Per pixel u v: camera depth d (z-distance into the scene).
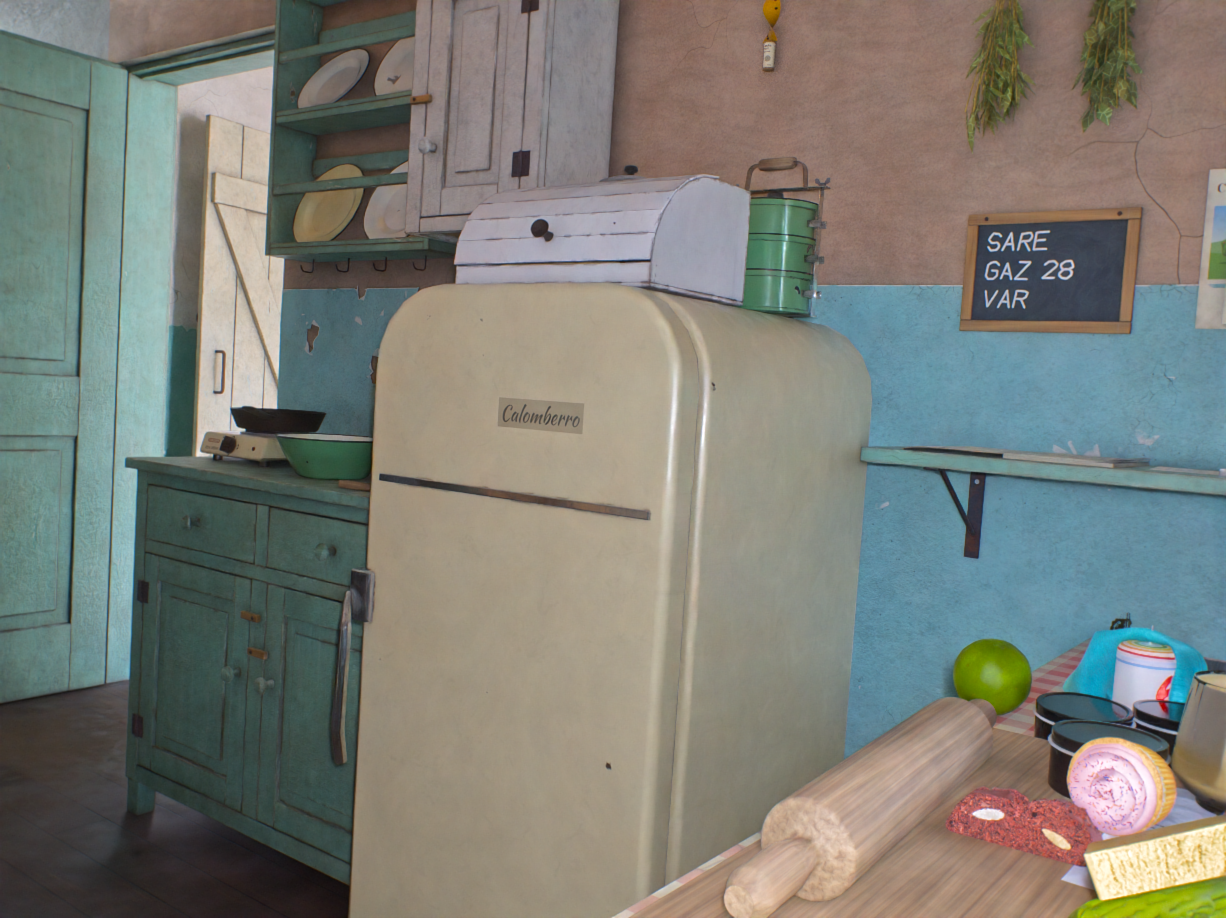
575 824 1.443
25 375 3.190
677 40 2.134
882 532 1.888
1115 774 0.691
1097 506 1.680
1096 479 1.446
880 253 1.889
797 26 1.979
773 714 1.623
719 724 1.495
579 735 1.437
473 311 1.545
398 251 2.437
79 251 3.296
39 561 3.274
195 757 2.366
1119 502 1.661
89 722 3.119
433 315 1.593
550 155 2.082
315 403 2.800
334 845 2.077
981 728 0.788
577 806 1.440
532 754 1.487
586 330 1.424
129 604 3.544
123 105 3.353
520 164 2.079
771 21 1.994
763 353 1.532
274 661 2.182
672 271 1.486
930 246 1.836
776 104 2.006
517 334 1.496
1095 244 1.673
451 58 2.205
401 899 1.645
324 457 2.205
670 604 1.368
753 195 2.037
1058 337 1.712
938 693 1.831
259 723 2.214
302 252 2.624
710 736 1.478
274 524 2.178
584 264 1.510
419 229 2.253
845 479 1.755
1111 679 1.057
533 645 1.484
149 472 2.449
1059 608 1.714
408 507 1.629
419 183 2.250
